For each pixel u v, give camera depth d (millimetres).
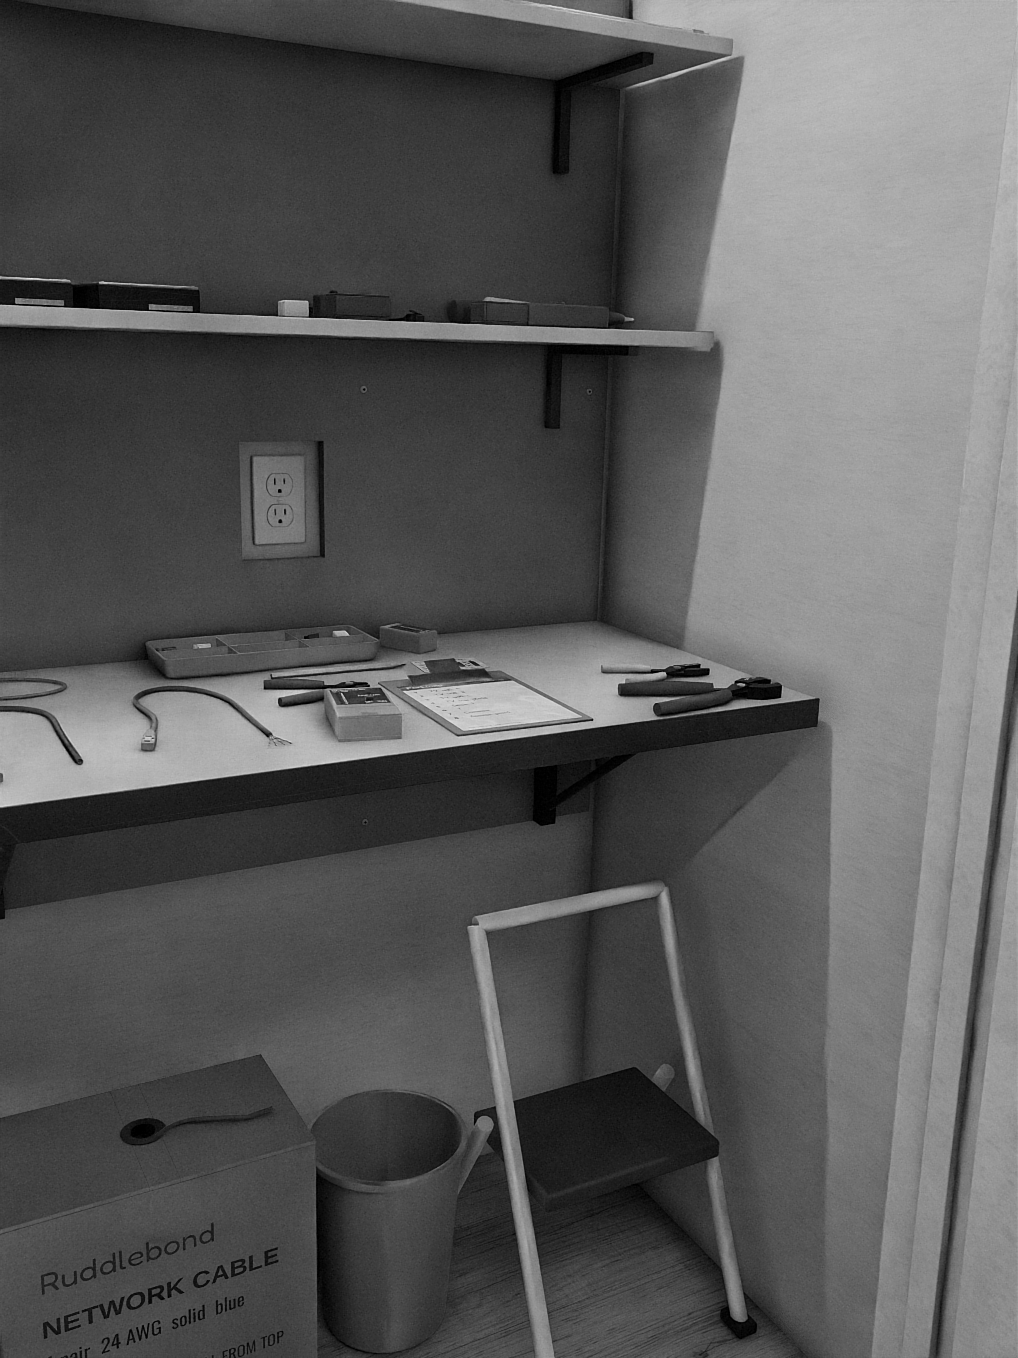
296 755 1231
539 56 1544
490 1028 1609
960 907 1209
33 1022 1650
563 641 1751
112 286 1268
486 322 1461
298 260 1572
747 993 1695
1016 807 1154
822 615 1499
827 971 1551
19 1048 1650
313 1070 1864
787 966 1616
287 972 1808
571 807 1954
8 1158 1463
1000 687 1143
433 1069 1965
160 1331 1466
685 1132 1692
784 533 1544
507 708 1400
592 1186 1587
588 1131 1688
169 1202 1434
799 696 1494
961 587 1185
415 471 1708
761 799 1630
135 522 1550
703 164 1616
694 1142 1671
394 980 1895
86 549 1530
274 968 1797
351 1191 1571
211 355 1548
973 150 1253
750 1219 1738
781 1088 1651
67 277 1454
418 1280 1623
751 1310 1734
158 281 1501
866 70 1364
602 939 2012
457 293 1679
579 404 1803
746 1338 1685
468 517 1760
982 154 1244
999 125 1224
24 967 1629
